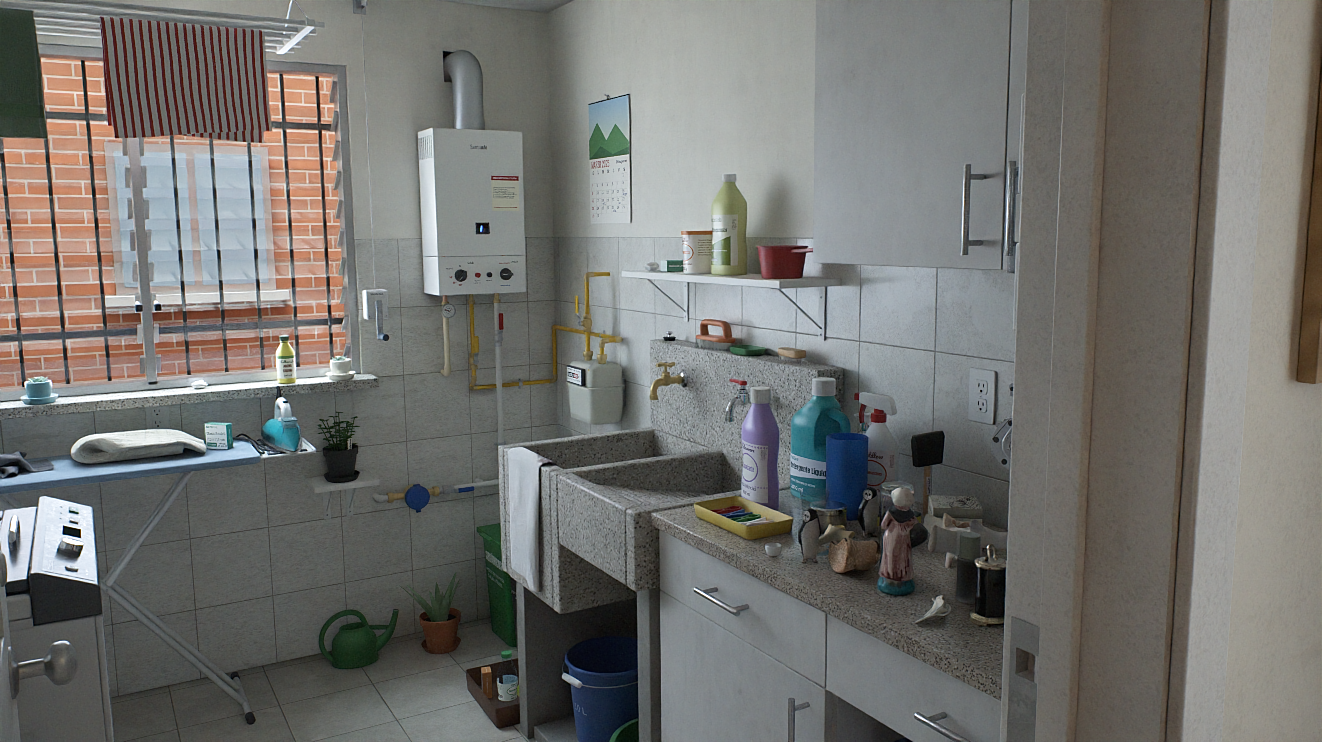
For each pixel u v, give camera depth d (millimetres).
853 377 2462
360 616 3549
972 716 1460
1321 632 910
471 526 3899
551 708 3050
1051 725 871
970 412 2137
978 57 1674
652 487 2734
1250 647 850
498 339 3778
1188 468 764
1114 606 822
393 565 3758
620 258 3467
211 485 3403
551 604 2675
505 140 3596
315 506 3588
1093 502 832
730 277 2577
